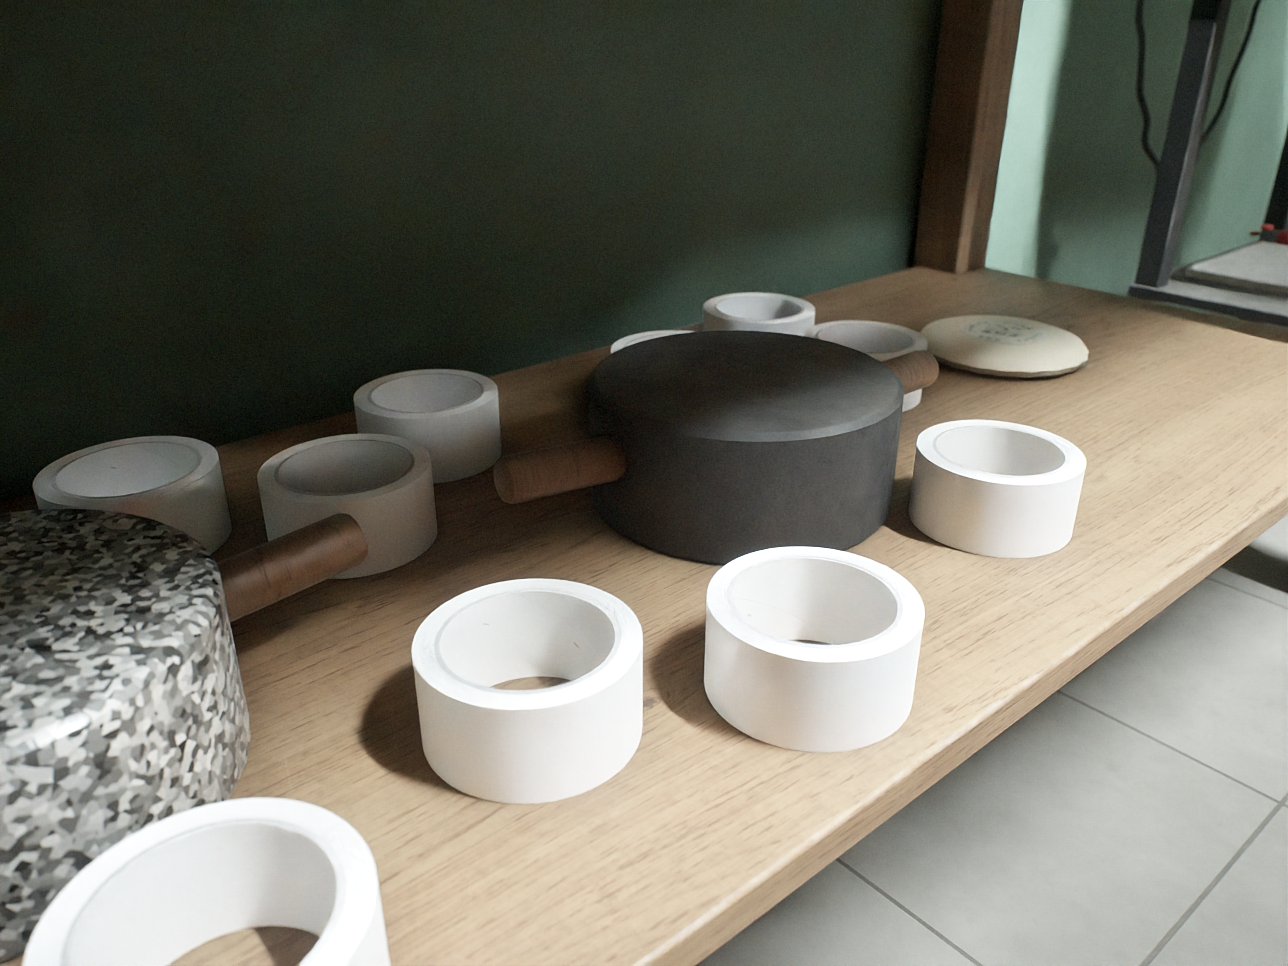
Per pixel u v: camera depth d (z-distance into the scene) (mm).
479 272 883
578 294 962
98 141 663
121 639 382
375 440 646
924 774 453
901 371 723
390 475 650
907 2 1128
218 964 353
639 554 613
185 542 449
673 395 616
